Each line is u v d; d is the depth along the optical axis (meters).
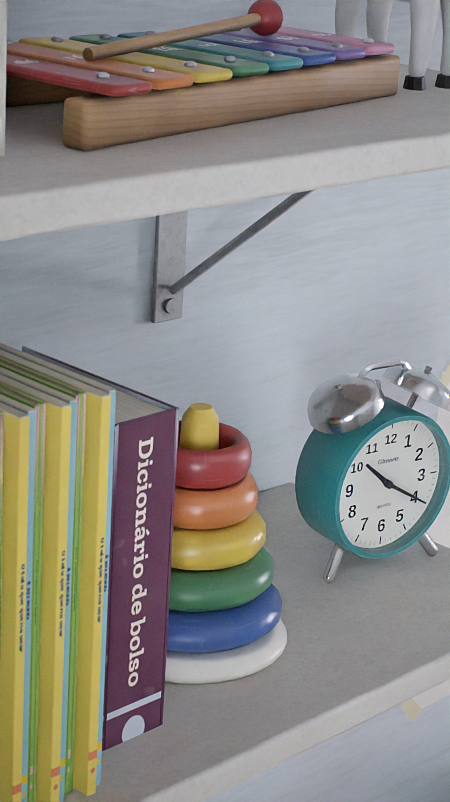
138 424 0.791
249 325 1.118
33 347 0.988
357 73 0.886
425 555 1.084
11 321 0.970
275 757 0.863
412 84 0.948
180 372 1.083
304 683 0.915
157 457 0.807
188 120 0.778
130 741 0.848
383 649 0.958
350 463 1.009
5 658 0.743
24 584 0.730
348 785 1.355
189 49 0.846
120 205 0.682
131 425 0.788
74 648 0.776
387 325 1.225
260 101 0.821
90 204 0.670
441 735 1.437
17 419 0.703
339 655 0.948
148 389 1.066
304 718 0.880
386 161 0.795
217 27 0.857
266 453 1.167
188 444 0.906
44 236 0.971
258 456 1.162
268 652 0.924
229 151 0.747
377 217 1.183
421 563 1.072
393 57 0.914
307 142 0.779
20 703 0.748
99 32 0.958
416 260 1.229
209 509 0.893
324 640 0.964
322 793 1.332
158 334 1.059
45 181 0.667
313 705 0.893
